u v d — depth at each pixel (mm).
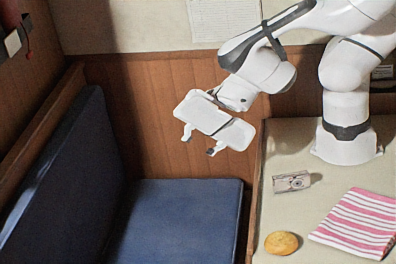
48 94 1876
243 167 2210
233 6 1849
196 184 2202
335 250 1502
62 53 1995
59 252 1681
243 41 1458
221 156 2190
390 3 1365
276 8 1843
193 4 1858
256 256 1510
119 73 2029
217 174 2240
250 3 1839
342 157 1789
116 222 2063
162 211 2089
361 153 1787
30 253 1503
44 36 1866
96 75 2042
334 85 1584
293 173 1700
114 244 1966
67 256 1729
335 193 1692
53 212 1641
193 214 2062
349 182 1728
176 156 2210
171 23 1905
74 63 1993
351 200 1633
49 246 1616
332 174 1767
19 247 1448
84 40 1970
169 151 2200
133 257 1912
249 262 1495
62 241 1706
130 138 2182
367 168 1776
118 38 1954
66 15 1924
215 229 1982
